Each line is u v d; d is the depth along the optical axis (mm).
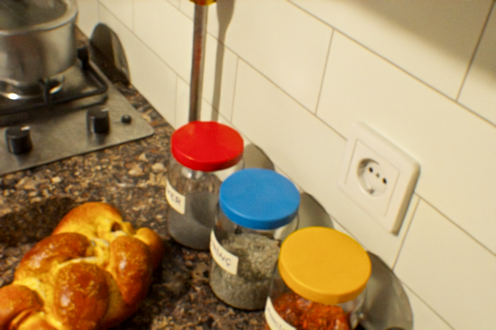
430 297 540
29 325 539
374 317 619
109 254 617
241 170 619
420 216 523
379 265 589
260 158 725
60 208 741
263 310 645
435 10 450
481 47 425
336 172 606
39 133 857
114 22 1007
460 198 479
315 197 650
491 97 430
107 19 1031
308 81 604
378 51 511
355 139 551
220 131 675
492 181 449
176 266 683
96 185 785
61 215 731
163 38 863
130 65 999
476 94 440
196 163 627
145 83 965
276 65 644
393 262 570
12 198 746
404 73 493
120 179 801
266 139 702
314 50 583
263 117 694
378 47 510
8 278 641
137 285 596
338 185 592
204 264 691
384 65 510
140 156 848
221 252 602
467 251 488
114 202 762
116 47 1031
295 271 509
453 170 477
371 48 517
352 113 561
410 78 489
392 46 496
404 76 494
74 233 610
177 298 645
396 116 514
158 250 657
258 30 655
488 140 442
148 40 909
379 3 495
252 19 659
